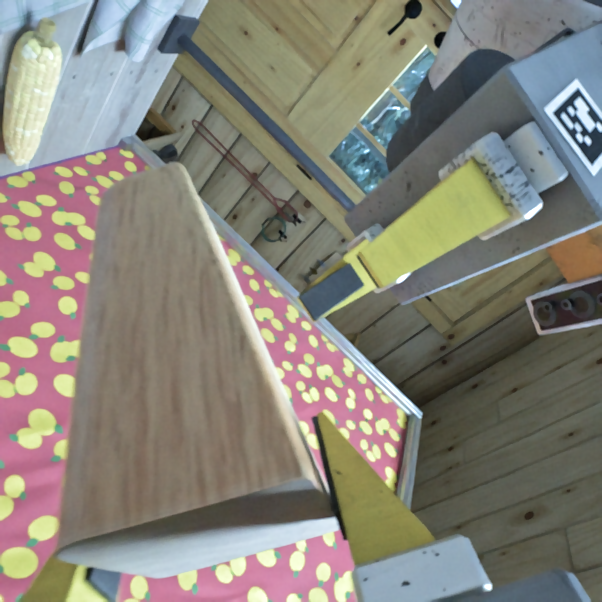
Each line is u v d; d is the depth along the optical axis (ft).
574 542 3.680
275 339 2.501
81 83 1.874
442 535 4.968
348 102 5.661
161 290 0.385
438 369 7.174
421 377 7.365
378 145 5.833
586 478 4.076
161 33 2.064
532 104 0.452
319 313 0.642
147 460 0.293
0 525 1.212
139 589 1.349
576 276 0.756
